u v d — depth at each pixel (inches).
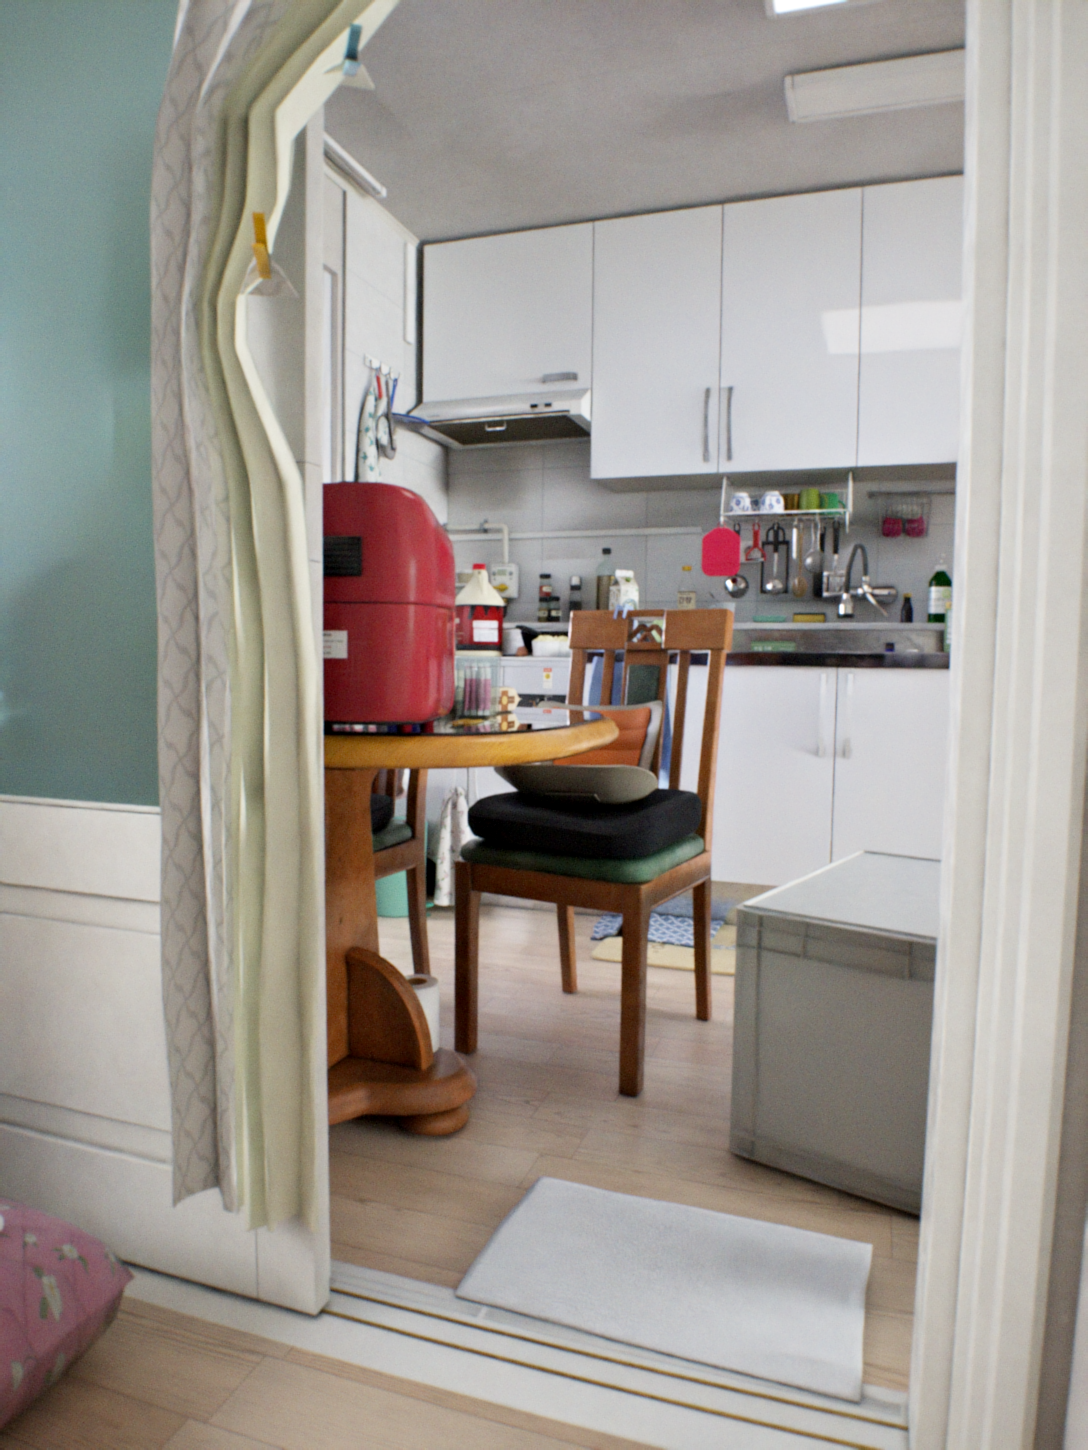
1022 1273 33.46
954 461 112.72
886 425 114.89
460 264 131.08
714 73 92.92
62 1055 50.16
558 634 125.65
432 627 49.36
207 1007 43.33
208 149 38.50
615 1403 40.72
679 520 135.26
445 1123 63.91
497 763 50.88
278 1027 40.79
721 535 122.23
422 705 48.99
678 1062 76.86
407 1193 57.35
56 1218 43.21
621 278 124.03
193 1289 47.81
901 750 105.11
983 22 31.70
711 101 97.80
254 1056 41.39
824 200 115.28
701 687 111.81
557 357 127.55
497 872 75.70
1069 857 32.14
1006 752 32.88
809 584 130.14
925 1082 54.56
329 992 64.66
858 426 115.95
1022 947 32.89
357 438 120.54
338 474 117.21
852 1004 56.97
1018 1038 33.09
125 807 47.57
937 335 112.31
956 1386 34.86
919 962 54.43
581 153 108.76
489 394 131.02
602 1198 56.31
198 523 40.50
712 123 101.98
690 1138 64.47
